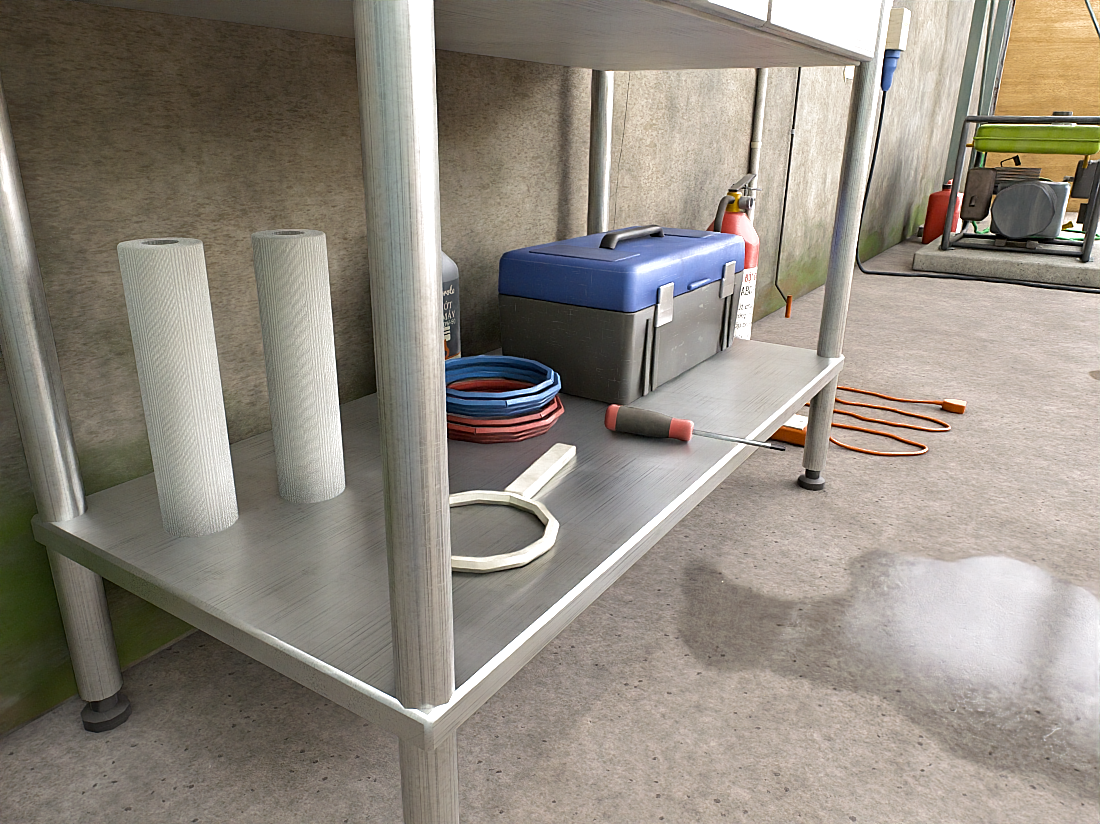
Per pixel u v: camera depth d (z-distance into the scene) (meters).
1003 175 3.579
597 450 0.878
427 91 0.375
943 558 1.120
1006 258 3.277
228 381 0.903
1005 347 2.229
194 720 0.794
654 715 0.811
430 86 0.378
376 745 0.766
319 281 0.692
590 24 0.708
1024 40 6.028
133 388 0.809
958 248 3.537
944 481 1.367
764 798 0.713
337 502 0.747
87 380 0.769
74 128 0.715
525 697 0.833
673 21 0.679
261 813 0.688
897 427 1.612
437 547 0.454
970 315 2.613
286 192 0.919
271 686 0.843
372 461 0.839
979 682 0.868
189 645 0.907
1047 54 5.977
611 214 1.573
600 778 0.732
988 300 2.852
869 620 0.975
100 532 0.686
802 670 0.882
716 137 1.936
